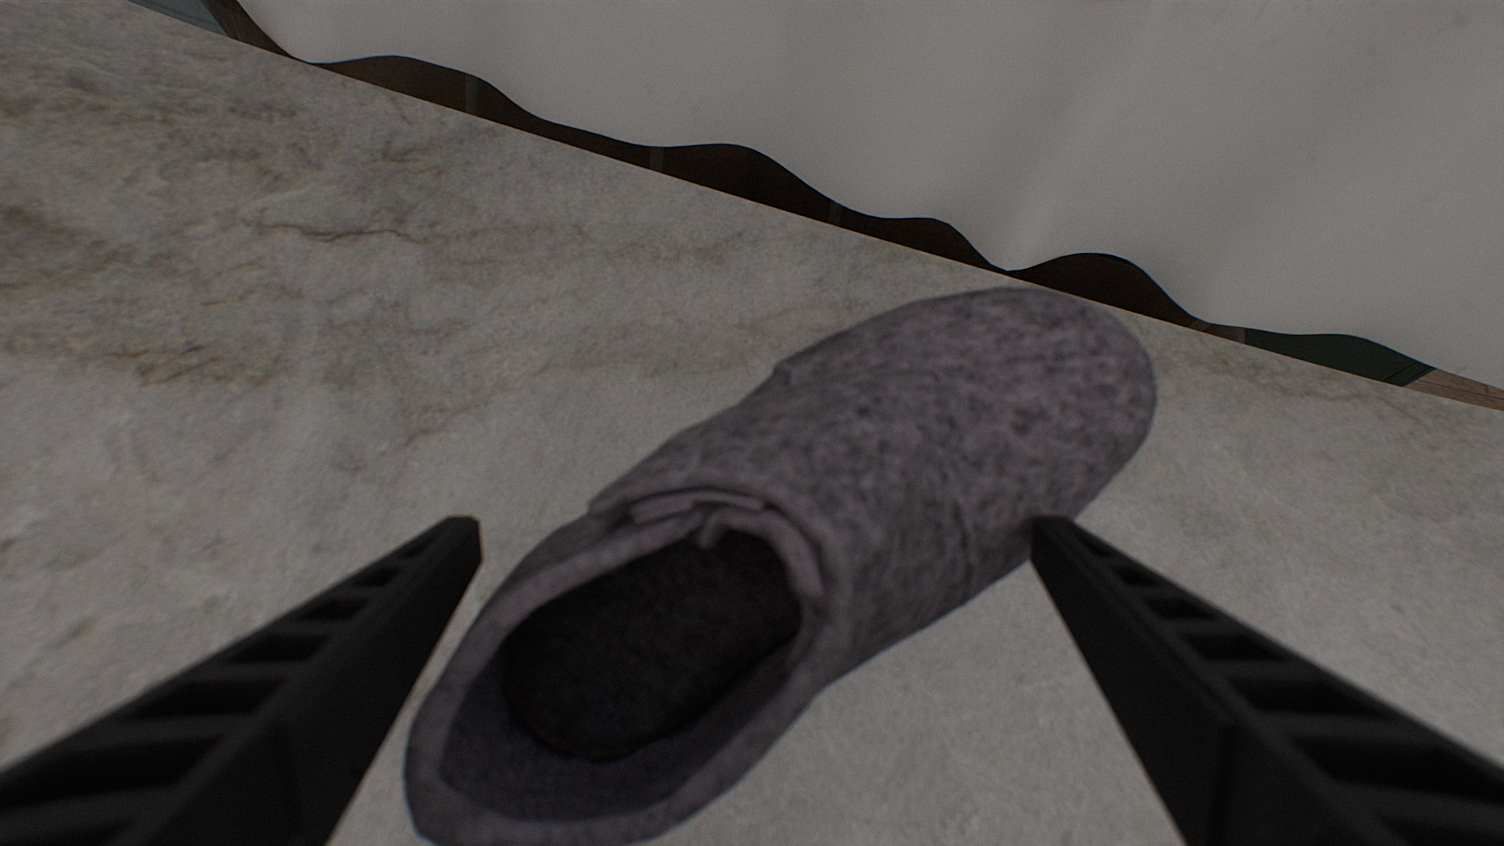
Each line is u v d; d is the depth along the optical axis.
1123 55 0.308
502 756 0.142
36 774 0.078
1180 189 0.379
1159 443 0.375
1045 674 0.321
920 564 0.124
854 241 0.411
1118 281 0.739
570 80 0.400
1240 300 0.394
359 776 0.095
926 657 0.319
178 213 0.376
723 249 0.400
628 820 0.115
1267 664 0.092
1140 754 0.100
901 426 0.123
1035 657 0.324
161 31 0.422
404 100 0.421
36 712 0.284
